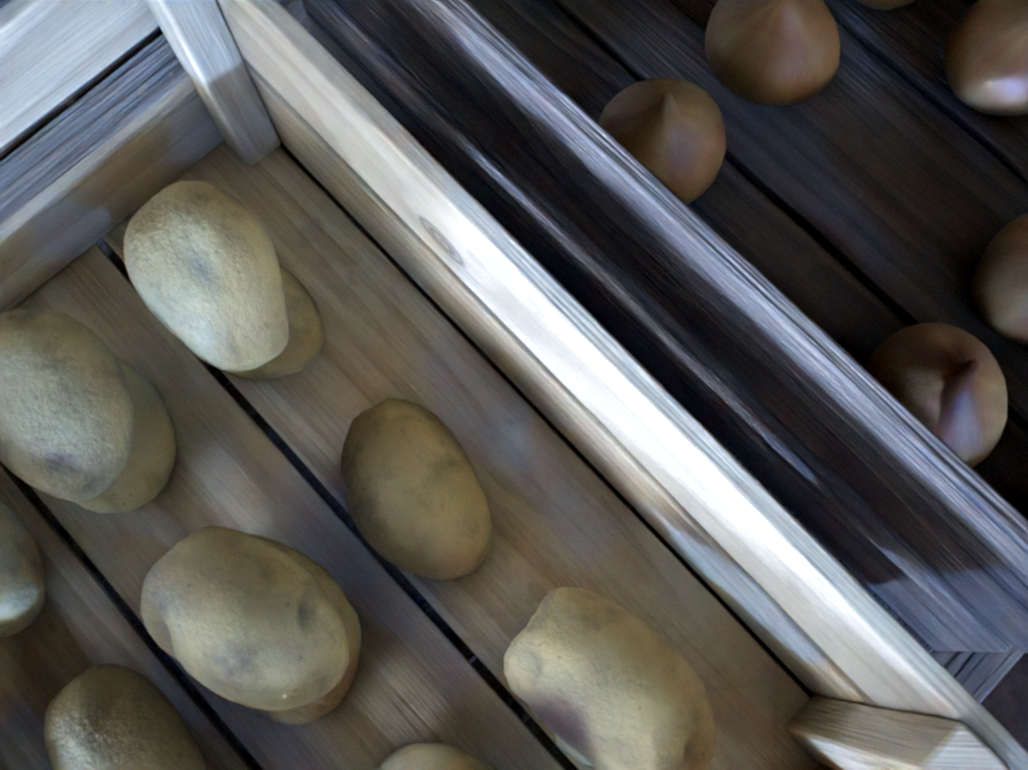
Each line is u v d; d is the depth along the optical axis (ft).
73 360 1.196
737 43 1.502
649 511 1.393
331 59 1.109
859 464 1.146
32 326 1.205
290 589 1.156
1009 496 1.461
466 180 1.530
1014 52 1.482
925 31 1.647
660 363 1.443
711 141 1.462
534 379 1.368
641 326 1.390
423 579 1.431
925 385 1.348
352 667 1.307
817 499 1.342
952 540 1.098
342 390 1.498
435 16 1.160
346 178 1.399
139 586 1.427
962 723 0.931
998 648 1.222
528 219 1.435
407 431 1.362
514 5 1.657
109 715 1.248
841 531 1.360
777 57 1.485
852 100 1.616
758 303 1.047
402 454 1.337
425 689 1.394
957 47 1.535
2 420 1.175
